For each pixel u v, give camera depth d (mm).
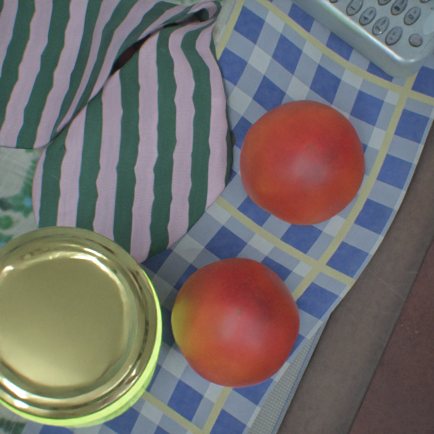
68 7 559
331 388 607
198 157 547
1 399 403
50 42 561
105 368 406
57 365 405
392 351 1051
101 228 542
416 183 632
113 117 552
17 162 552
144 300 412
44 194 546
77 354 406
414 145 557
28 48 561
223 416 528
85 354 407
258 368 495
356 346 612
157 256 544
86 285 411
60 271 412
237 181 552
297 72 564
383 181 553
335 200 515
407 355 1051
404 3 547
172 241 543
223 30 569
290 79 564
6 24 563
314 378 608
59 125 543
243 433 527
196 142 548
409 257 623
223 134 545
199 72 547
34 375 404
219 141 545
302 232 547
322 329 566
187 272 542
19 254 411
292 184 505
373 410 1040
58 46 561
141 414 528
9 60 560
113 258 413
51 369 405
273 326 490
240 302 488
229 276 496
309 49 567
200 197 546
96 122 552
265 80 563
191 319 493
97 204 545
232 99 561
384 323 615
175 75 542
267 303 491
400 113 561
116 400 406
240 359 490
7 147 551
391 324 615
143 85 542
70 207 545
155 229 544
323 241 546
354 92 563
